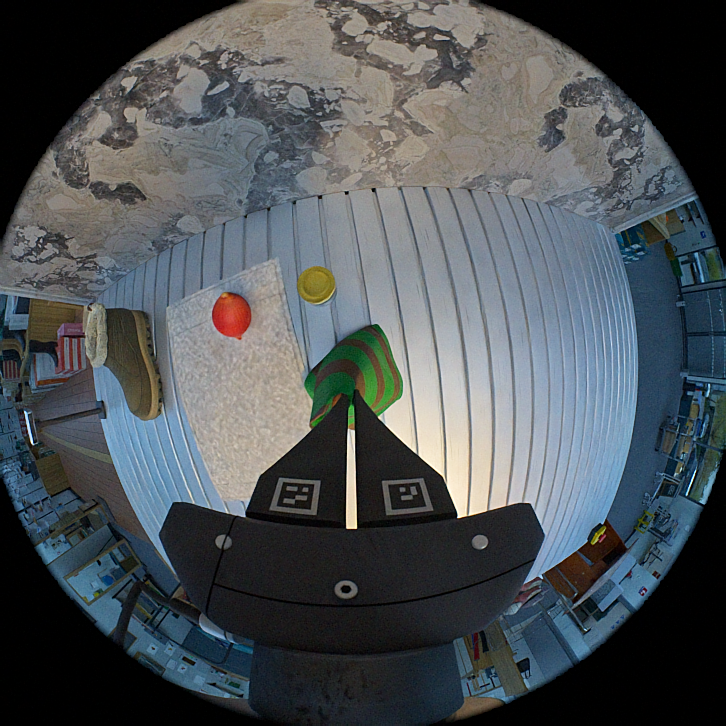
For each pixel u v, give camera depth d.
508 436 0.399
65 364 0.868
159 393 0.388
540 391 0.396
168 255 0.396
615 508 1.154
